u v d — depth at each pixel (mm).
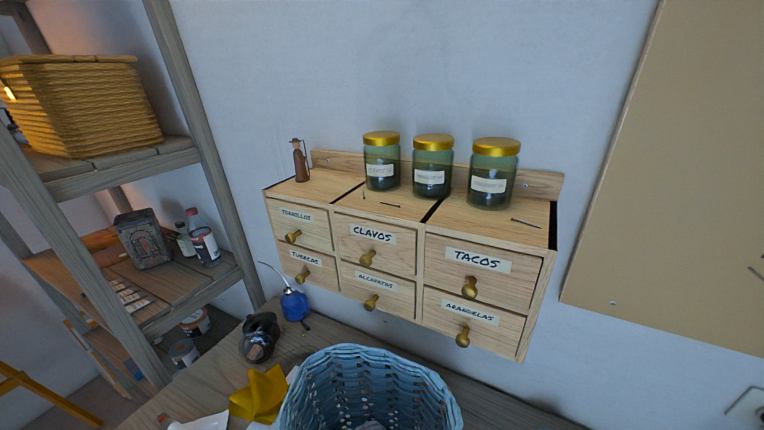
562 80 386
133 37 790
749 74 290
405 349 828
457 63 438
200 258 971
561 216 464
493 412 660
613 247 420
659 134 342
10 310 1388
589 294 468
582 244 439
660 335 472
